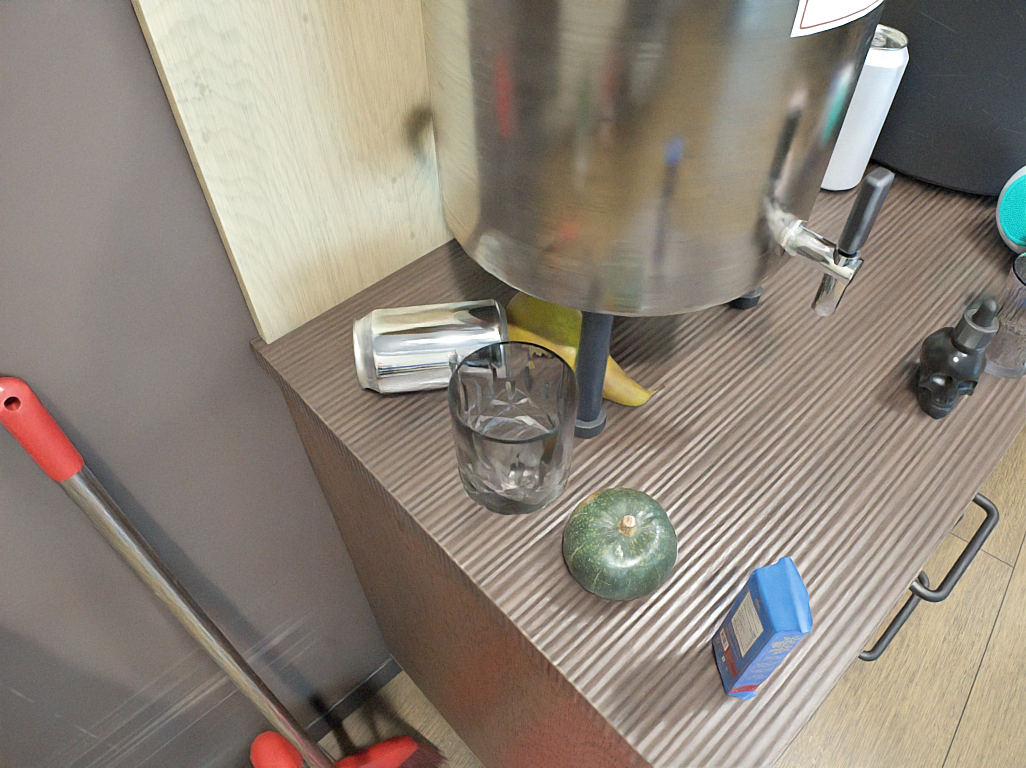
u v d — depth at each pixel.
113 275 0.490
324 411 0.560
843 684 1.278
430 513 0.501
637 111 0.341
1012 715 1.233
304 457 0.757
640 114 0.342
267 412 0.678
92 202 0.451
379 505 0.613
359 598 1.031
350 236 0.601
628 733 0.407
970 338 0.503
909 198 0.738
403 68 0.540
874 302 0.636
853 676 1.287
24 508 0.545
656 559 0.430
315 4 0.461
